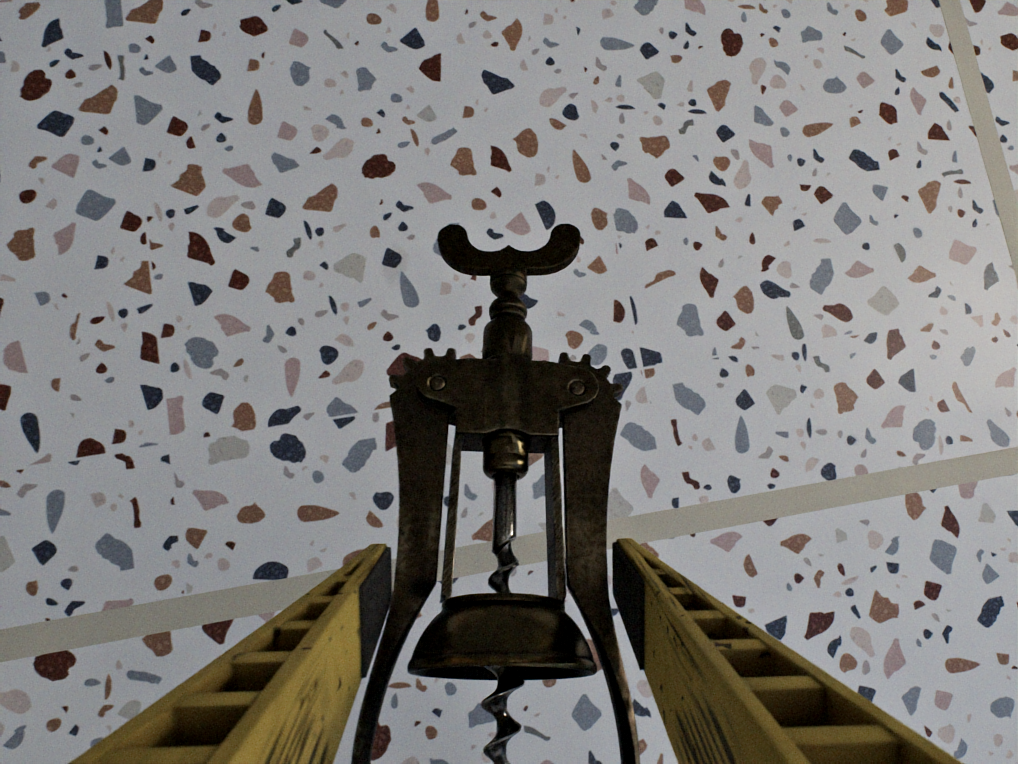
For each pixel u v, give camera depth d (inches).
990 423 20.20
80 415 17.31
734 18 21.22
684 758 3.94
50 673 16.38
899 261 20.64
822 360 19.88
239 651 3.68
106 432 17.32
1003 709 18.97
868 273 20.46
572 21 20.56
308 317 18.34
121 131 18.49
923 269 20.70
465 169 19.47
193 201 18.44
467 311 18.87
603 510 6.41
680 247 19.89
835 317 20.13
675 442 19.01
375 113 19.41
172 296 18.01
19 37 18.55
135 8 19.05
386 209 19.03
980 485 19.88
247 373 17.94
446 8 20.14
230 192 18.59
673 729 4.19
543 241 19.43
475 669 6.36
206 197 18.50
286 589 17.26
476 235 19.22
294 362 18.12
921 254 20.77
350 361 18.30
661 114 20.45
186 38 19.09
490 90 19.92
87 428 17.28
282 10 19.54
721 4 21.24
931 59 21.84
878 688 18.65
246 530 17.36
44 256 17.78
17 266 17.67
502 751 5.38
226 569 17.17
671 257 19.81
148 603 16.84
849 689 3.13
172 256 18.16
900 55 21.73
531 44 20.29
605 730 17.66
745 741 2.94
